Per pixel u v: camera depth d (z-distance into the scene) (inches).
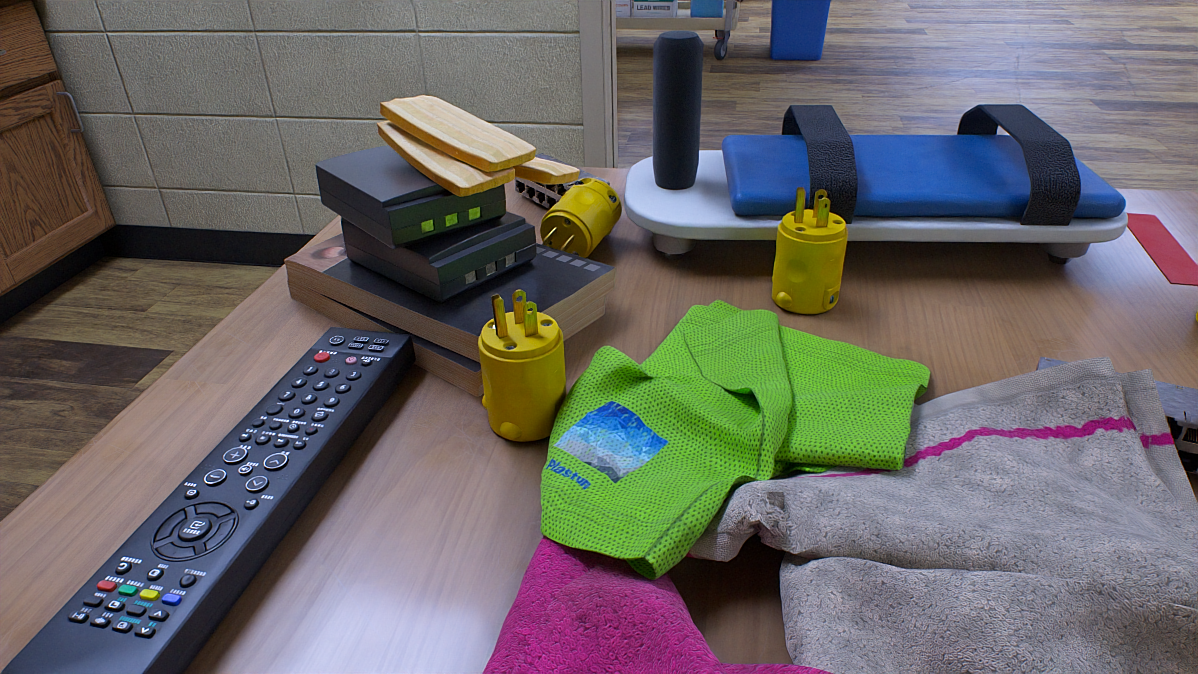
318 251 19.32
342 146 77.60
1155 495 12.03
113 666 10.15
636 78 147.83
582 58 68.54
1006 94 132.26
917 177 20.14
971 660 8.97
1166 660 9.04
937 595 9.58
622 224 23.18
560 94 70.76
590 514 12.17
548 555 11.90
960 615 9.26
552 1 66.62
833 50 161.62
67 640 10.51
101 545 13.10
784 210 19.62
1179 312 18.14
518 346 14.06
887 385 15.73
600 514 12.16
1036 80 138.89
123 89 78.77
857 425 13.52
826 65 151.64
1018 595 9.14
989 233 19.14
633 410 14.19
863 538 10.84
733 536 11.43
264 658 11.18
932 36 169.75
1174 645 8.98
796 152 21.95
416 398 16.30
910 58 154.33
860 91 136.17
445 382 16.74
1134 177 100.28
